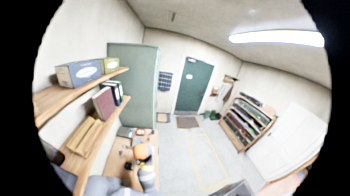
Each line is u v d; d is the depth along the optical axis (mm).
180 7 597
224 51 1960
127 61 611
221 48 1873
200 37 1527
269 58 962
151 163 411
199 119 2756
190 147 1667
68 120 178
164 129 2032
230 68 2286
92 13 186
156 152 767
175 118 2556
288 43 333
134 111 891
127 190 208
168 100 2360
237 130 1832
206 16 678
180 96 2392
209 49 1861
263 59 1182
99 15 249
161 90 2150
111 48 505
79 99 280
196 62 1978
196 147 1689
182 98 2445
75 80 146
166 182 858
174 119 2502
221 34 1045
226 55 2034
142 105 876
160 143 1608
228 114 2249
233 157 1439
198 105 2742
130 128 929
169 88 2065
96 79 262
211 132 2244
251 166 1117
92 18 209
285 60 630
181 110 2678
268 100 1366
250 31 605
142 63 659
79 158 121
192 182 914
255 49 983
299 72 539
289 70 774
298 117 549
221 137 2086
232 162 1308
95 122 296
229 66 2241
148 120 1011
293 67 591
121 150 627
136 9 624
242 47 1199
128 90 747
